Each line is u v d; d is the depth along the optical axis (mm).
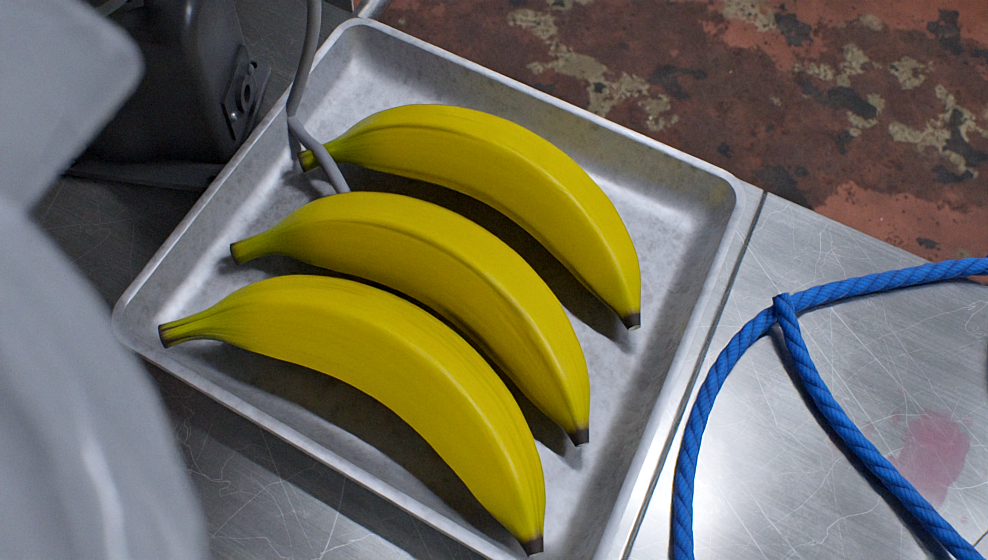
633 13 1763
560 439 344
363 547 323
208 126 386
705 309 377
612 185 409
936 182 1555
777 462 342
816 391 350
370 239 354
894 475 331
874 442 347
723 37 1732
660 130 1606
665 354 353
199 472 337
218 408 350
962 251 1480
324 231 359
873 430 350
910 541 327
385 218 353
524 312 334
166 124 389
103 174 403
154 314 363
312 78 419
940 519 322
